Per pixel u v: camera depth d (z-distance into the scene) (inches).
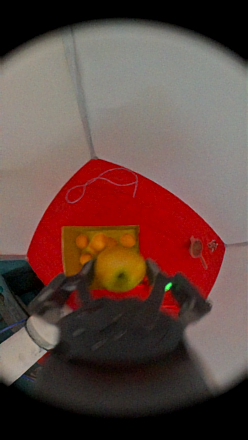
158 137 7.48
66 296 2.12
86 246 11.31
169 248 12.80
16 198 6.40
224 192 6.45
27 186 7.64
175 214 14.35
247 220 4.15
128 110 5.04
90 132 10.68
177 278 2.50
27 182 7.30
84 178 16.01
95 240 9.42
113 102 4.10
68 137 8.65
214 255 11.97
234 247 8.94
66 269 8.28
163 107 3.11
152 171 13.97
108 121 7.61
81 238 10.94
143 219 13.98
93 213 14.08
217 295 6.42
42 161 7.82
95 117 7.09
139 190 15.36
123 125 7.75
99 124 8.50
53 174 11.55
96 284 9.37
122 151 13.06
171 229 13.63
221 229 11.29
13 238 7.31
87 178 15.99
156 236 13.31
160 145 8.51
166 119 4.45
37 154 6.20
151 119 5.34
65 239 9.51
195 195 11.75
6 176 3.34
